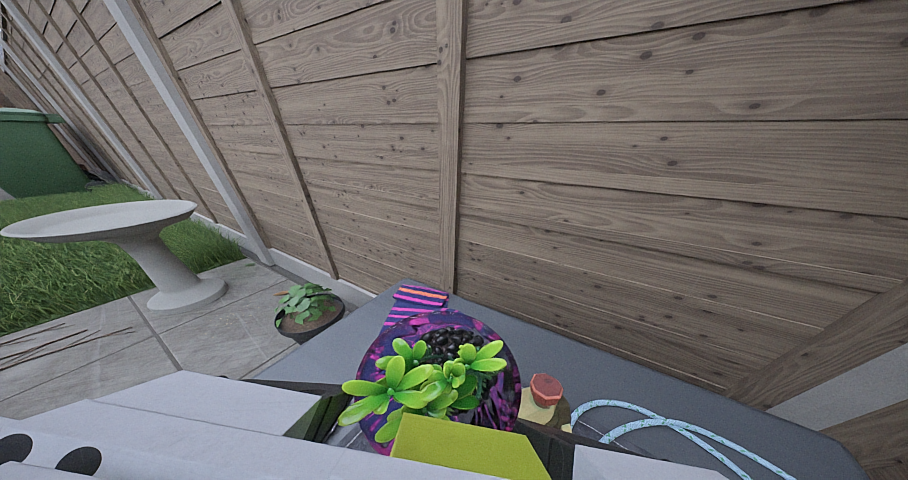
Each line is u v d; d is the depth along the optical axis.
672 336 0.392
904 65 0.188
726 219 0.287
